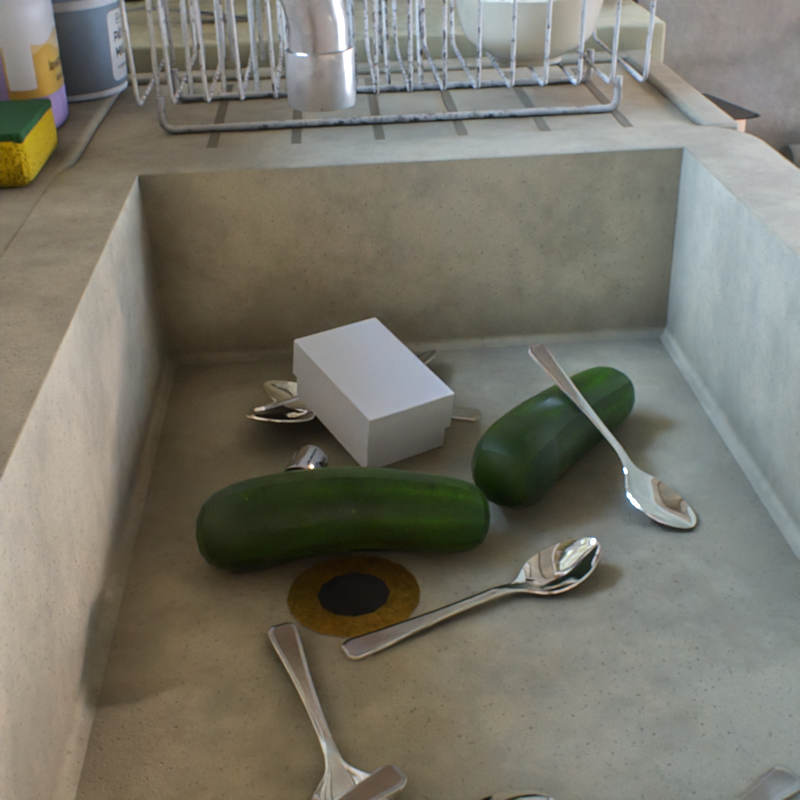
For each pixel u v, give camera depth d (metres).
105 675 0.533
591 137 0.806
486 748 0.485
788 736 0.486
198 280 0.799
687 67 2.014
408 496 0.586
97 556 0.569
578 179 0.785
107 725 0.504
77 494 0.540
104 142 0.859
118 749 0.492
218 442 0.720
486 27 0.865
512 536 0.620
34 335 0.541
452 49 1.063
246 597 0.581
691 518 0.625
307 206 0.781
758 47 2.006
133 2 1.264
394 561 0.604
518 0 0.842
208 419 0.747
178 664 0.538
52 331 0.544
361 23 1.108
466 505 0.587
